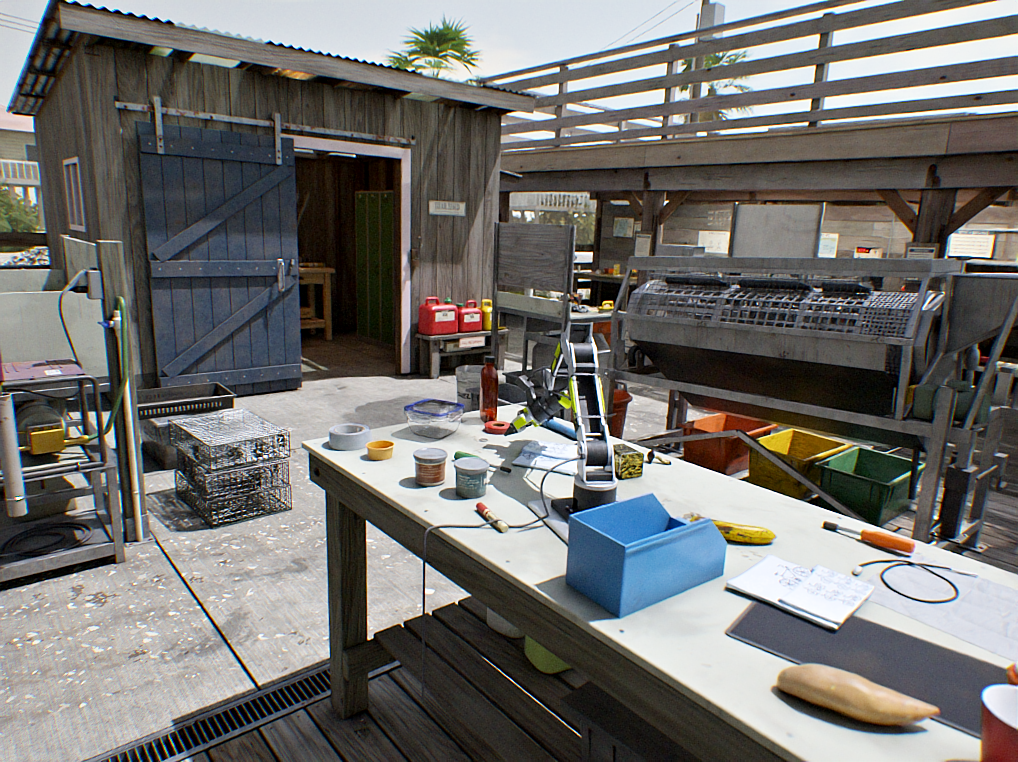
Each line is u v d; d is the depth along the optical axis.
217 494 3.358
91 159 4.765
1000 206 7.654
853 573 1.312
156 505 3.536
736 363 3.648
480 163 6.800
